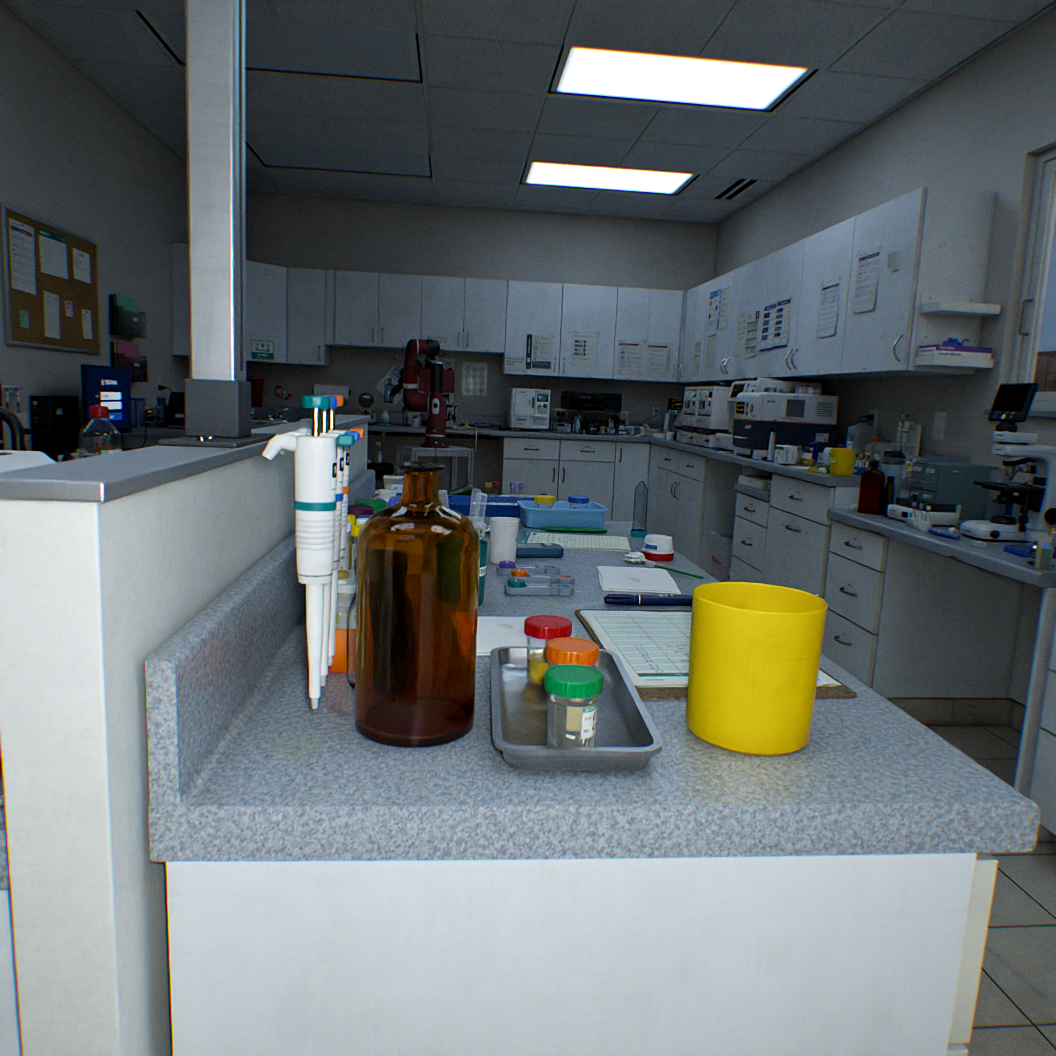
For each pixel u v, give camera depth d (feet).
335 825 1.788
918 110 12.845
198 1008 1.827
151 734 1.719
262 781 1.877
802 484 12.133
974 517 10.595
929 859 1.941
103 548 1.512
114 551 1.562
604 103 13.912
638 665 2.799
